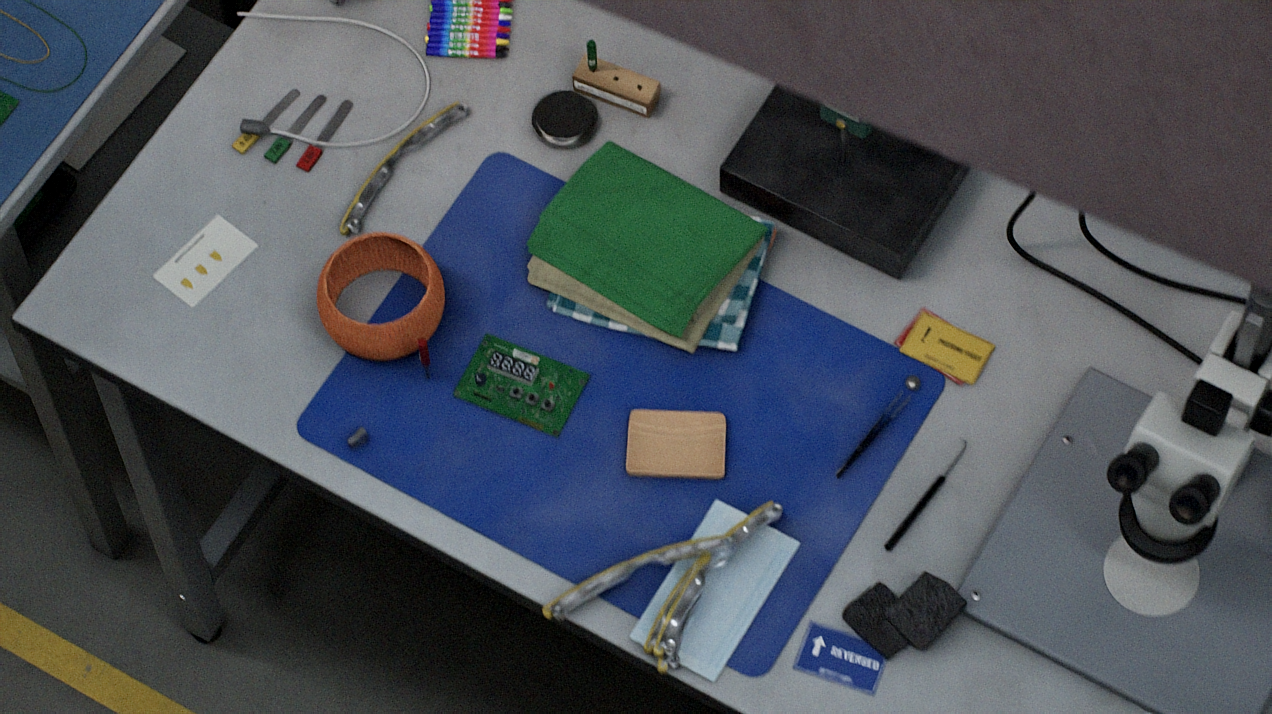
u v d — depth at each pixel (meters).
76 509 4.085
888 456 3.231
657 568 3.175
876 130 3.354
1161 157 1.231
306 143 3.420
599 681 4.093
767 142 3.349
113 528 4.123
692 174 3.395
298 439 3.251
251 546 4.190
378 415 3.261
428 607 4.145
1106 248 3.293
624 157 3.366
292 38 3.484
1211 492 2.849
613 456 3.235
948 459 3.231
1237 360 2.980
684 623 3.132
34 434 4.272
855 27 1.260
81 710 4.083
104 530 4.100
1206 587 3.142
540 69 3.461
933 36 1.251
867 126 3.243
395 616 4.139
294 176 3.400
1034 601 3.138
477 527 3.199
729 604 3.151
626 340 3.298
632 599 3.160
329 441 3.247
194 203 3.386
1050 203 3.372
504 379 3.275
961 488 3.215
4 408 4.291
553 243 3.318
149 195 3.391
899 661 3.127
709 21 1.278
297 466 3.236
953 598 3.131
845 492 3.212
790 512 3.203
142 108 3.980
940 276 3.332
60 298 3.333
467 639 4.123
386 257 3.330
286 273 3.344
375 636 4.126
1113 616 3.129
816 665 3.125
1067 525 3.176
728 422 3.252
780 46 1.271
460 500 3.214
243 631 4.132
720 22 1.277
